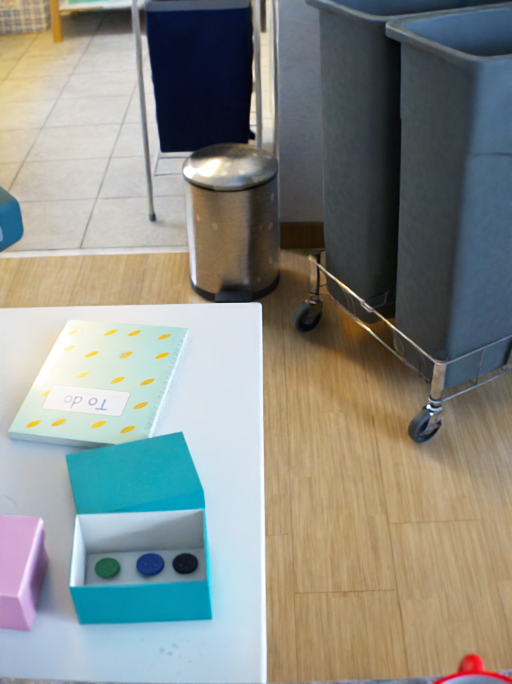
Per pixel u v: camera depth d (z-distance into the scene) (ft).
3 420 2.952
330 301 7.814
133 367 3.122
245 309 3.465
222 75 8.289
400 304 6.285
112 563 2.421
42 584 2.375
